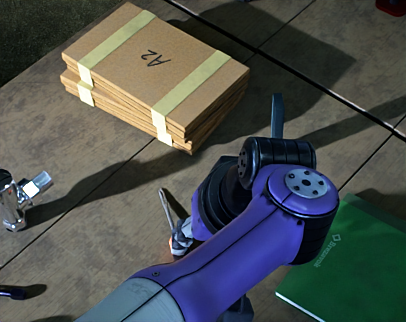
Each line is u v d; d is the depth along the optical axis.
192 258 0.429
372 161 0.878
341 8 1.038
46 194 0.868
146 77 0.890
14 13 2.255
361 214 0.820
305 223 0.461
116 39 0.930
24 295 0.781
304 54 0.987
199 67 0.896
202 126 0.875
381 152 0.885
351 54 0.984
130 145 0.907
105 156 0.898
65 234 0.833
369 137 0.899
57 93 0.962
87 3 2.268
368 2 1.043
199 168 0.881
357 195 0.850
